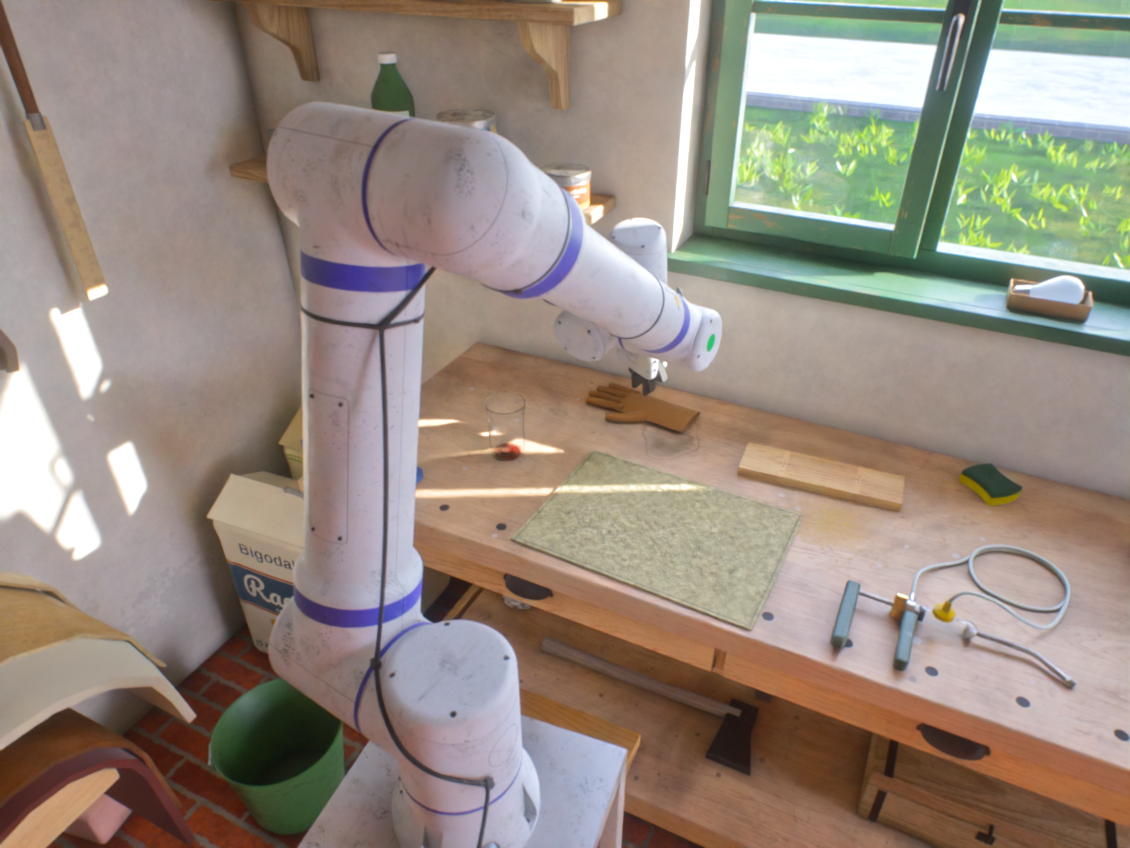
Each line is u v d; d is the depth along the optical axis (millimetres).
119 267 1705
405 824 999
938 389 1530
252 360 2115
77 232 1541
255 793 1675
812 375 1632
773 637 1183
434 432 1636
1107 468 1465
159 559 1996
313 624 946
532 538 1358
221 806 1869
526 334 1907
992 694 1100
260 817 1766
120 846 1787
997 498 1442
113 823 1795
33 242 1531
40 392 1616
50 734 1063
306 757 1973
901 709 1121
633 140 1548
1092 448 1459
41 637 1078
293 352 2247
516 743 964
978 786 1493
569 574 1292
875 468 1545
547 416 1692
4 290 1504
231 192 1921
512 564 1341
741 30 1451
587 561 1311
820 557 1330
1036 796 1478
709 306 1656
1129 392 1383
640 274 992
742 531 1377
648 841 1808
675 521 1399
